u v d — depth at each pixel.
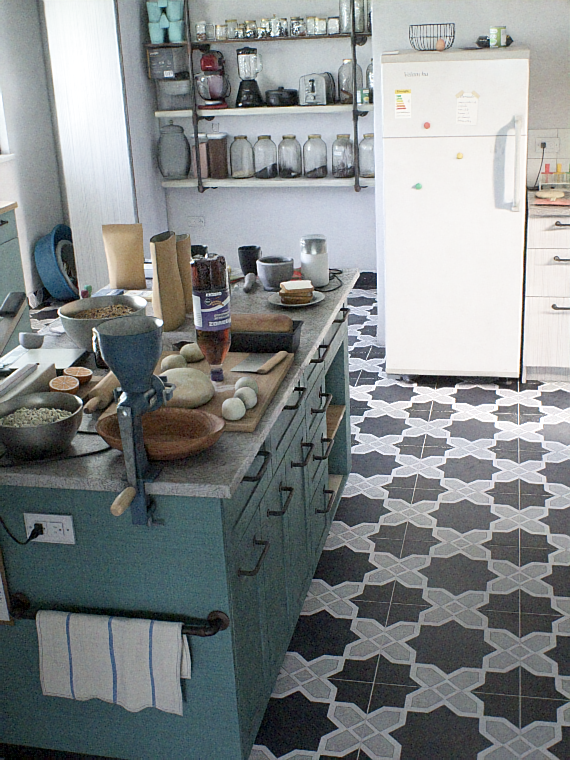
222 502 2.088
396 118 4.469
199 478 2.023
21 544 2.100
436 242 4.632
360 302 6.433
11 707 2.414
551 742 2.501
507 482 3.898
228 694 2.250
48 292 6.909
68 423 2.129
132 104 6.232
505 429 4.389
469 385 4.923
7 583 2.275
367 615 3.082
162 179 6.821
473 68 4.320
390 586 3.232
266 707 2.547
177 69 6.354
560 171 4.929
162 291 2.955
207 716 2.287
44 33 6.672
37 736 2.431
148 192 6.564
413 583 3.242
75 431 2.166
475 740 2.524
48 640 2.228
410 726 2.588
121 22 6.007
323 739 2.557
